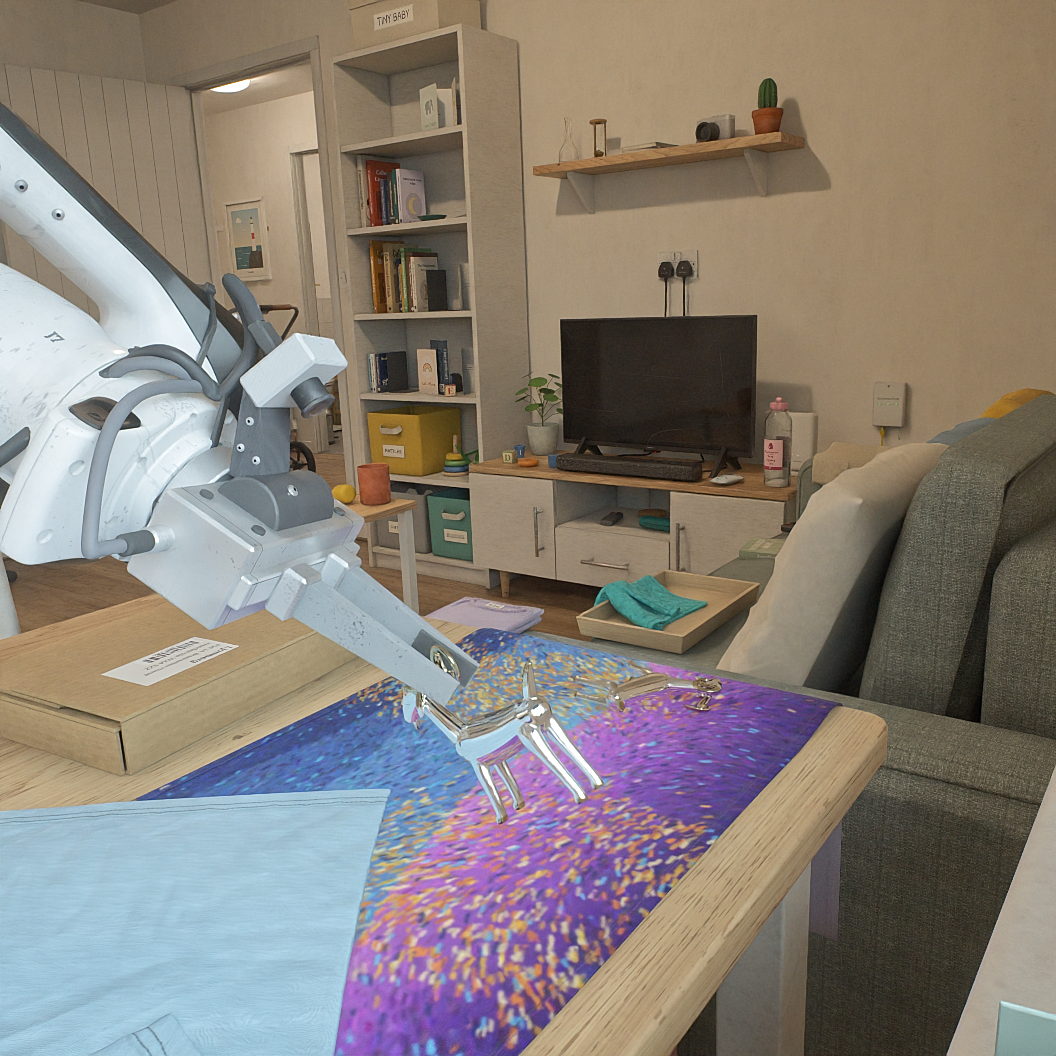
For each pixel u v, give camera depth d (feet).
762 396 10.036
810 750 2.006
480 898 1.551
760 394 10.044
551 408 11.666
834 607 3.567
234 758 2.072
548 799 1.848
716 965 1.426
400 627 1.477
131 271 1.705
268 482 1.372
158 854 1.703
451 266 11.978
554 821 1.770
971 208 8.506
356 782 1.945
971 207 8.505
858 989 3.105
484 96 10.442
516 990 1.342
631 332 10.064
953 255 8.673
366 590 1.483
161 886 1.607
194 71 14.112
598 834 1.721
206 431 1.463
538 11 10.618
